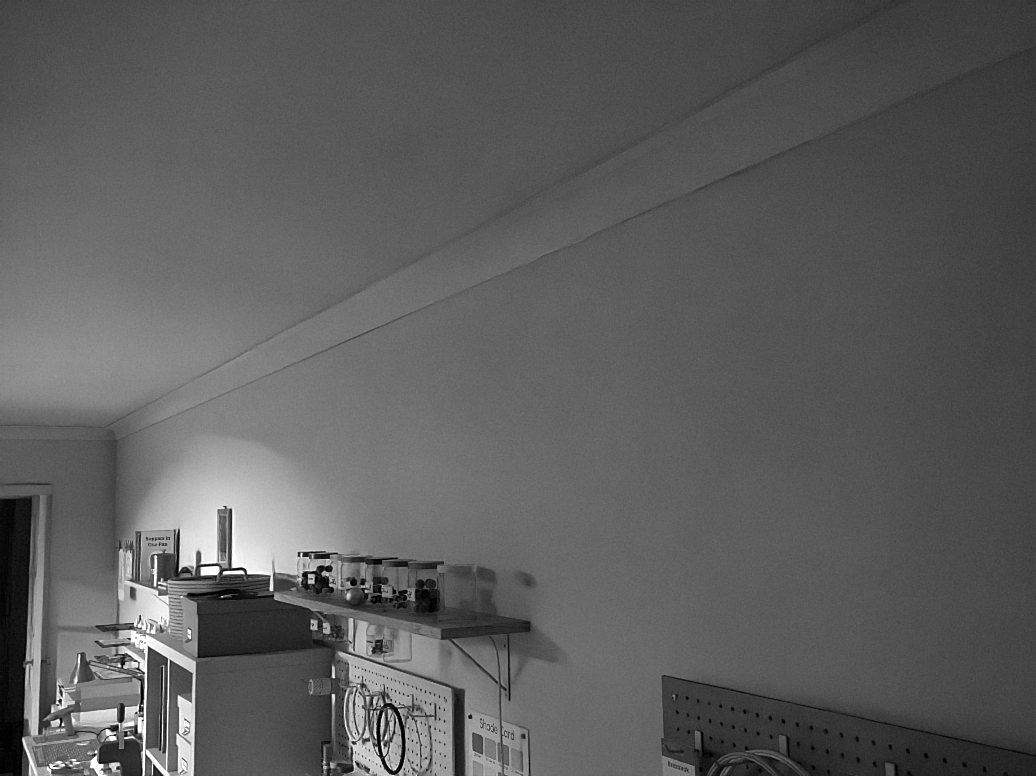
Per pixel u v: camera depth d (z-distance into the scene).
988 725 1.124
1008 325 1.123
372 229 2.088
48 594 6.445
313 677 2.876
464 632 1.916
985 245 1.152
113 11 1.160
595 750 1.780
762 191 1.473
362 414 2.834
